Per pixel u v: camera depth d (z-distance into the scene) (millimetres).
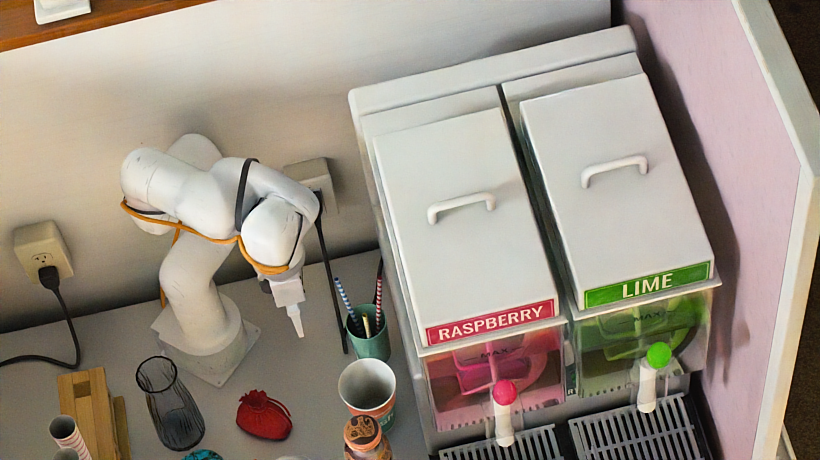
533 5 2585
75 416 2767
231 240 2444
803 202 1819
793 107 1816
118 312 3022
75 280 3005
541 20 2615
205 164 2599
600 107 2334
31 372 2984
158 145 2732
